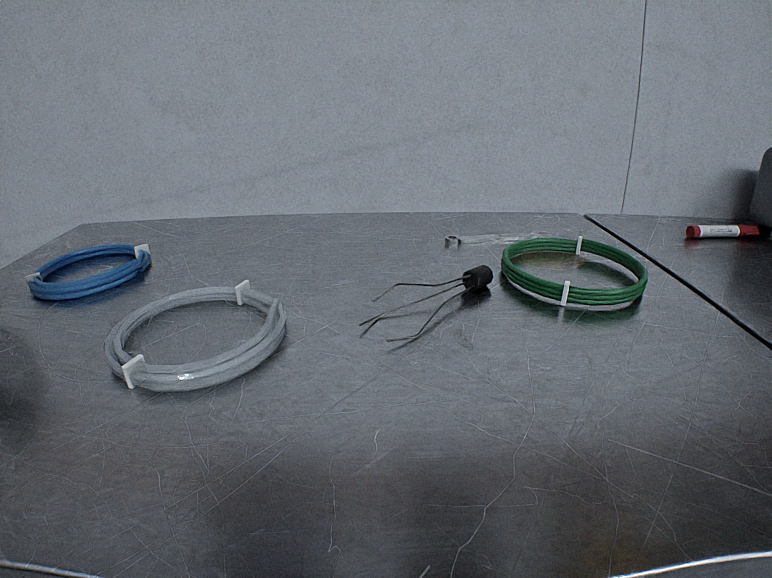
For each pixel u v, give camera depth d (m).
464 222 0.529
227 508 0.162
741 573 0.128
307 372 0.251
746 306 0.306
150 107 0.518
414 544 0.147
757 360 0.235
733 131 0.517
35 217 0.580
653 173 0.550
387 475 0.179
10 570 0.128
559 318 0.302
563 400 0.220
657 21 0.461
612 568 0.129
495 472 0.178
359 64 0.500
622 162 0.545
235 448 0.194
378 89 0.513
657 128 0.523
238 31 0.481
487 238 0.458
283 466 0.184
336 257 0.424
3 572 0.129
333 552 0.145
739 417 0.190
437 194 0.570
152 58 0.491
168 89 0.509
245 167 0.555
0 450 0.179
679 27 0.462
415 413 0.216
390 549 0.146
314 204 0.577
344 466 0.185
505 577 0.132
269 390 0.235
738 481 0.154
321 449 0.194
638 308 0.312
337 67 0.502
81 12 0.459
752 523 0.135
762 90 0.489
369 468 0.183
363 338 0.285
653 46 0.475
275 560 0.141
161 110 0.520
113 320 0.309
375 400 0.227
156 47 0.485
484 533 0.150
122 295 0.351
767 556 0.124
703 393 0.213
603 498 0.159
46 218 0.581
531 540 0.145
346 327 0.299
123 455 0.185
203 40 0.484
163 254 0.444
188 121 0.528
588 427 0.199
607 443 0.188
